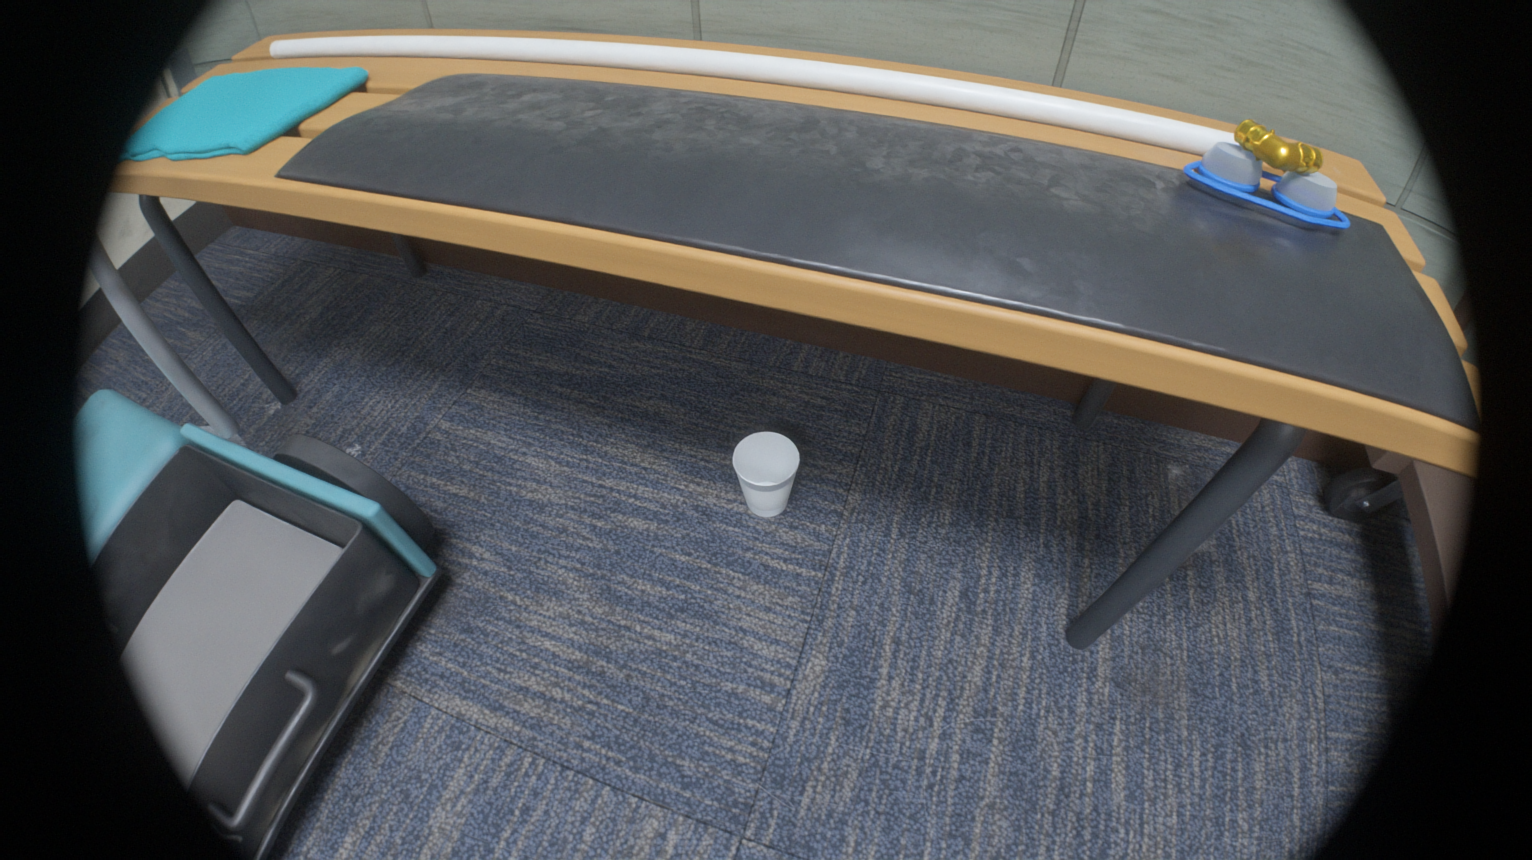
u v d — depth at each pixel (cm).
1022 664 65.5
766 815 56.1
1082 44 56.6
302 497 57.1
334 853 51.7
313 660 51.6
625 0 67.5
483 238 44.8
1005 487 80.9
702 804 56.7
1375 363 32.5
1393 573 70.3
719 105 54.9
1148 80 56.9
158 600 59.1
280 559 63.5
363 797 55.6
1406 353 32.9
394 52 68.1
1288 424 37.0
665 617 69.3
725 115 53.3
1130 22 53.6
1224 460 83.4
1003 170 46.7
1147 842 53.1
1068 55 57.9
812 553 74.6
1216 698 61.9
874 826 55.4
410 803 55.6
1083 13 54.6
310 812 54.0
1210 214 43.3
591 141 48.7
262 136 52.9
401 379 94.3
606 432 87.2
